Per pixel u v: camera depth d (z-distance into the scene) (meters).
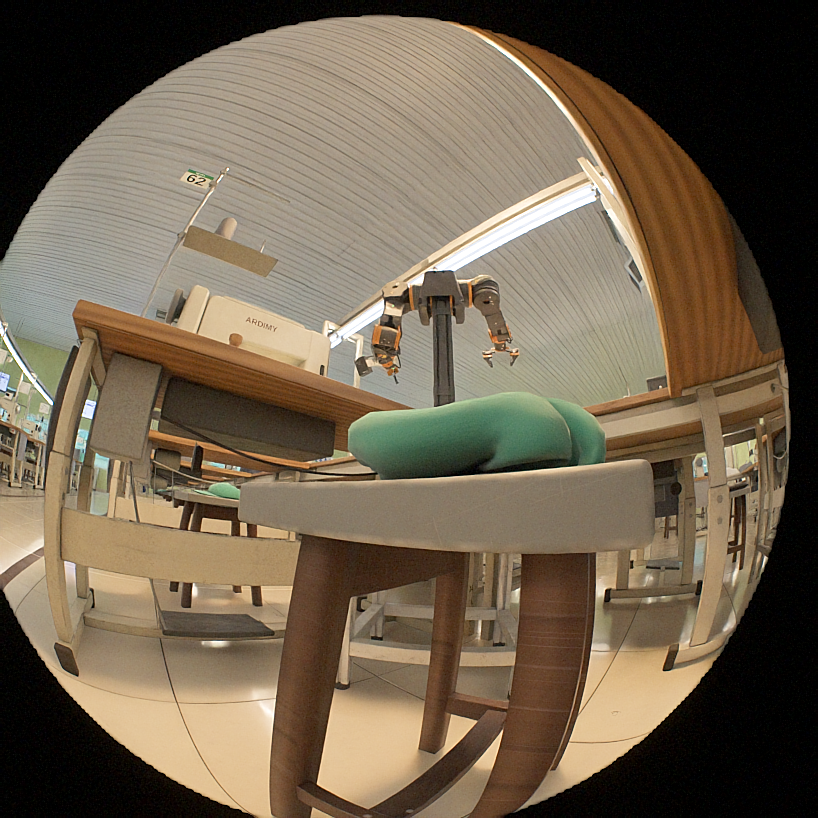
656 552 2.182
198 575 0.554
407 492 0.143
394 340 0.937
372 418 0.209
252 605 1.158
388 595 1.598
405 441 0.181
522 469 0.184
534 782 0.069
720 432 0.446
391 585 0.289
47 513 0.353
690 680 0.217
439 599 0.400
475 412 0.171
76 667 0.254
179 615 0.698
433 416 0.178
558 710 0.095
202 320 0.797
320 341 1.045
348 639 0.613
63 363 8.025
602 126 0.126
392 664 0.743
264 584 0.642
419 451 0.179
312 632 0.205
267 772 0.242
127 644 0.510
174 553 0.533
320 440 0.924
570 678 0.101
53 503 0.368
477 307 1.022
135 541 0.486
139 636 0.584
